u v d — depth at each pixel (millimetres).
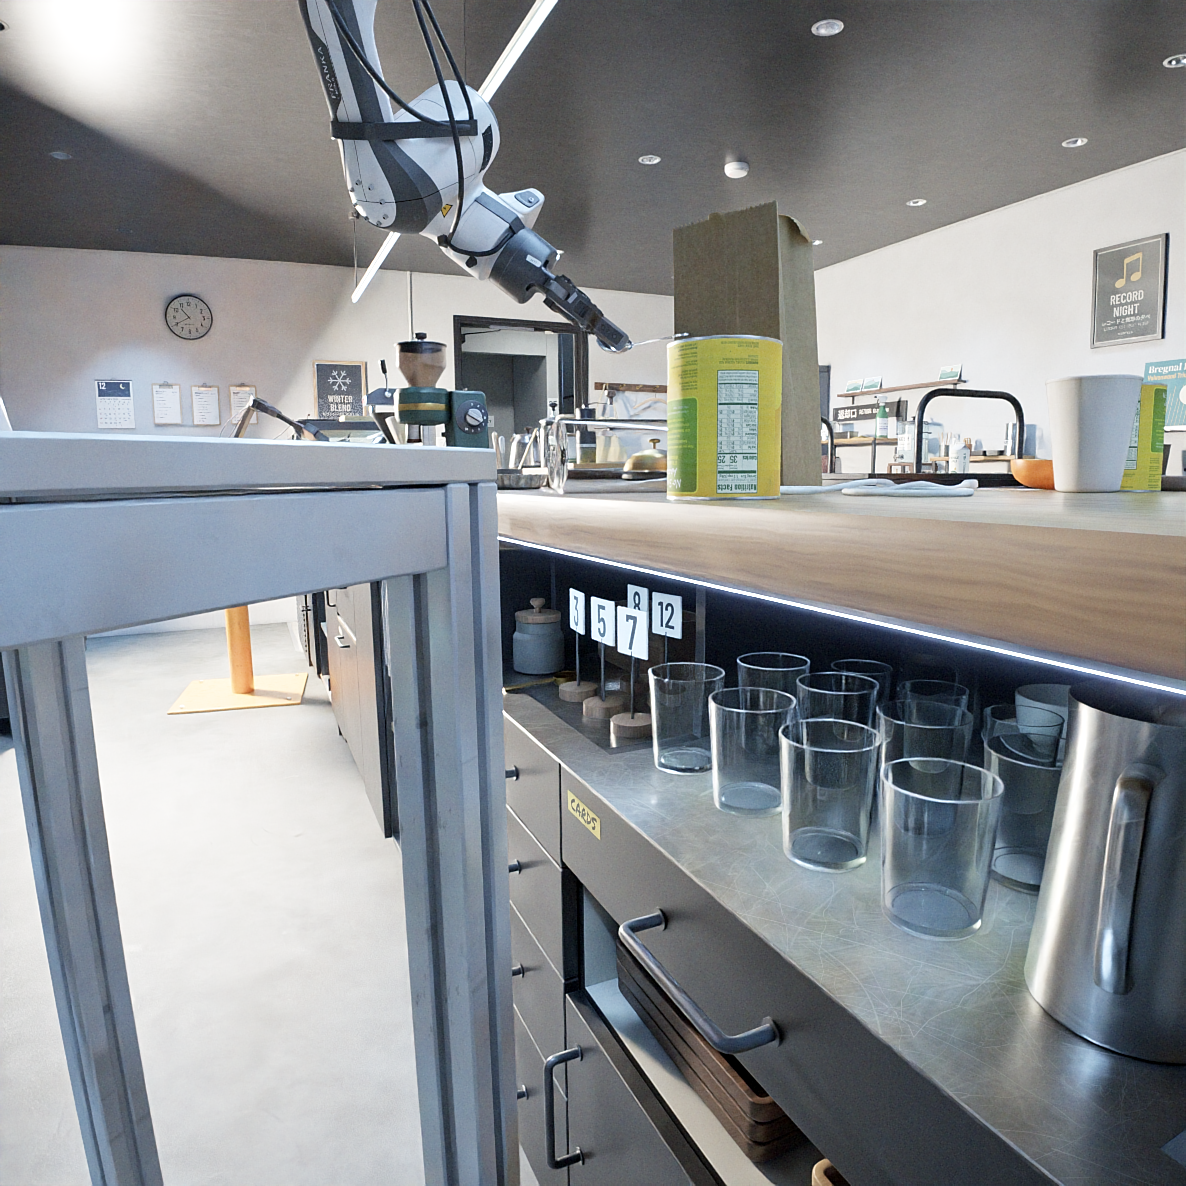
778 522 387
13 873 1858
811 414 798
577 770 732
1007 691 938
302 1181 1026
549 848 807
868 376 5023
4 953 1527
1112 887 321
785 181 3715
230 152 3253
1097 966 336
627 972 760
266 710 3256
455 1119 396
